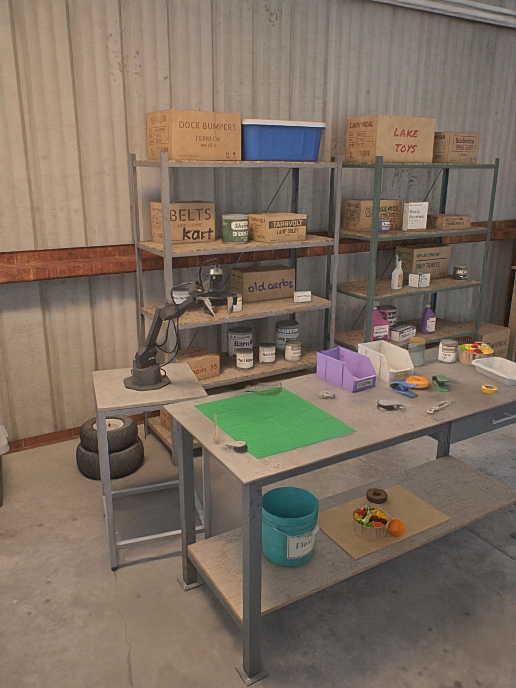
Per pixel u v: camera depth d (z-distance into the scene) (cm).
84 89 340.2
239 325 437.0
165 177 303.2
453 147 415.8
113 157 357.9
